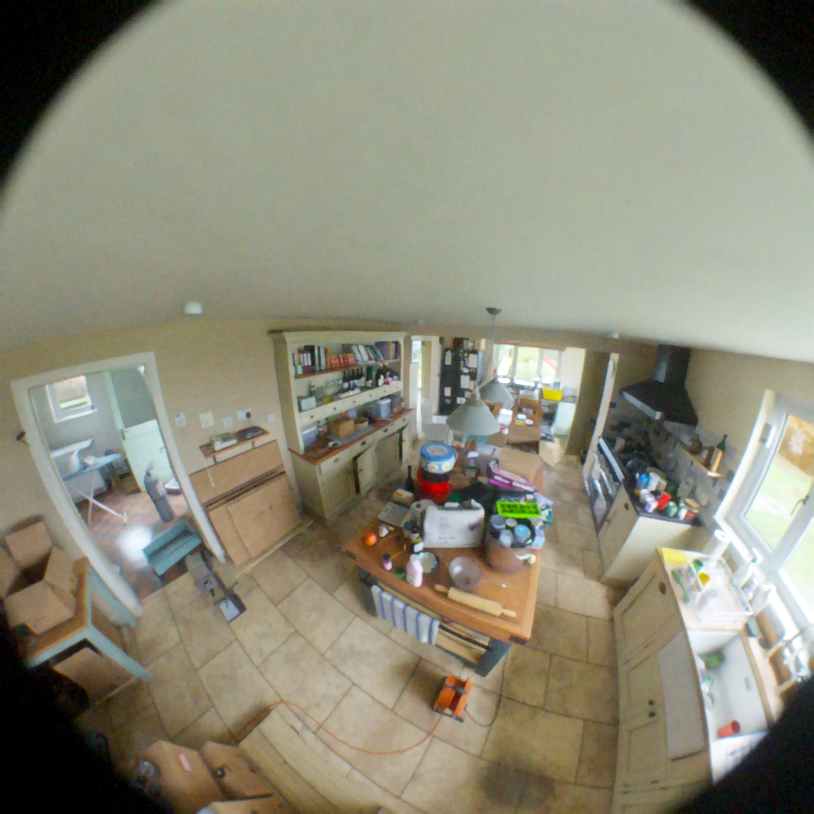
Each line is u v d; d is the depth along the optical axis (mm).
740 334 458
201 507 1461
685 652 393
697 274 245
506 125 115
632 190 142
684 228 156
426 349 5210
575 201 197
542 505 1341
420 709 819
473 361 5240
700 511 1055
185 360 1280
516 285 670
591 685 778
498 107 99
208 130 82
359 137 136
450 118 116
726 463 897
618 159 113
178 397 1267
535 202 220
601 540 1837
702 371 1299
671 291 375
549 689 840
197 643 859
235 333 1613
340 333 2318
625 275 381
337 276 635
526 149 138
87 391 1717
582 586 1556
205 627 997
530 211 244
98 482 1658
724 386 1011
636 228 205
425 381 5427
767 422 613
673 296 401
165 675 533
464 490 1540
